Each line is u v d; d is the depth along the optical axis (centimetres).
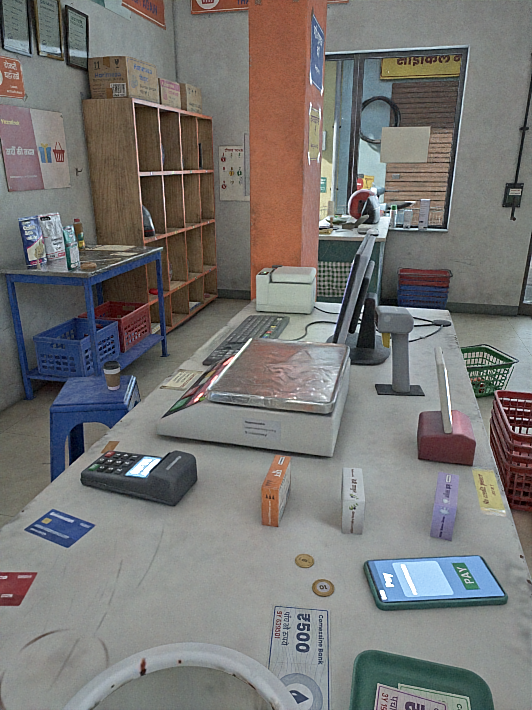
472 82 433.8
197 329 450.9
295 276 174.6
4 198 290.3
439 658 54.8
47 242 309.1
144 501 80.3
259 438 92.2
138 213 367.2
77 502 80.1
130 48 406.4
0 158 284.9
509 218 461.0
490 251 473.9
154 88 376.5
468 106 440.3
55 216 315.8
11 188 293.6
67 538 72.3
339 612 60.4
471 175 457.1
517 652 55.4
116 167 359.9
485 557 68.8
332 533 73.3
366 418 106.3
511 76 425.8
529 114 431.4
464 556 67.6
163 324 379.5
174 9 471.8
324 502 80.0
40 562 68.1
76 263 289.8
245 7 454.8
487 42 422.1
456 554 69.3
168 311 430.7
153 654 37.2
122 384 213.4
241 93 481.5
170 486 77.6
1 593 63.1
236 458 92.0
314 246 226.0
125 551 70.0
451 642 56.6
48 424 287.3
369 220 418.5
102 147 357.6
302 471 88.0
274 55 175.4
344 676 52.9
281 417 89.7
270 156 186.6
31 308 319.9
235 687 37.5
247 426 92.0
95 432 278.7
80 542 71.7
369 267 137.9
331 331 161.1
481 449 94.7
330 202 496.9
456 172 459.2
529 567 185.2
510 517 76.5
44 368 317.2
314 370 101.9
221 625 58.8
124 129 349.7
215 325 461.9
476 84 433.6
